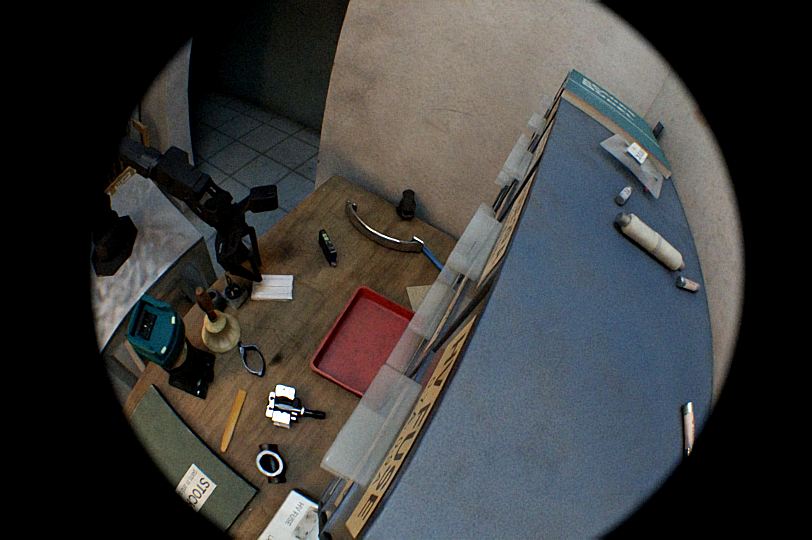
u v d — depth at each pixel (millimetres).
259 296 599
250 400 491
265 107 2458
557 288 115
